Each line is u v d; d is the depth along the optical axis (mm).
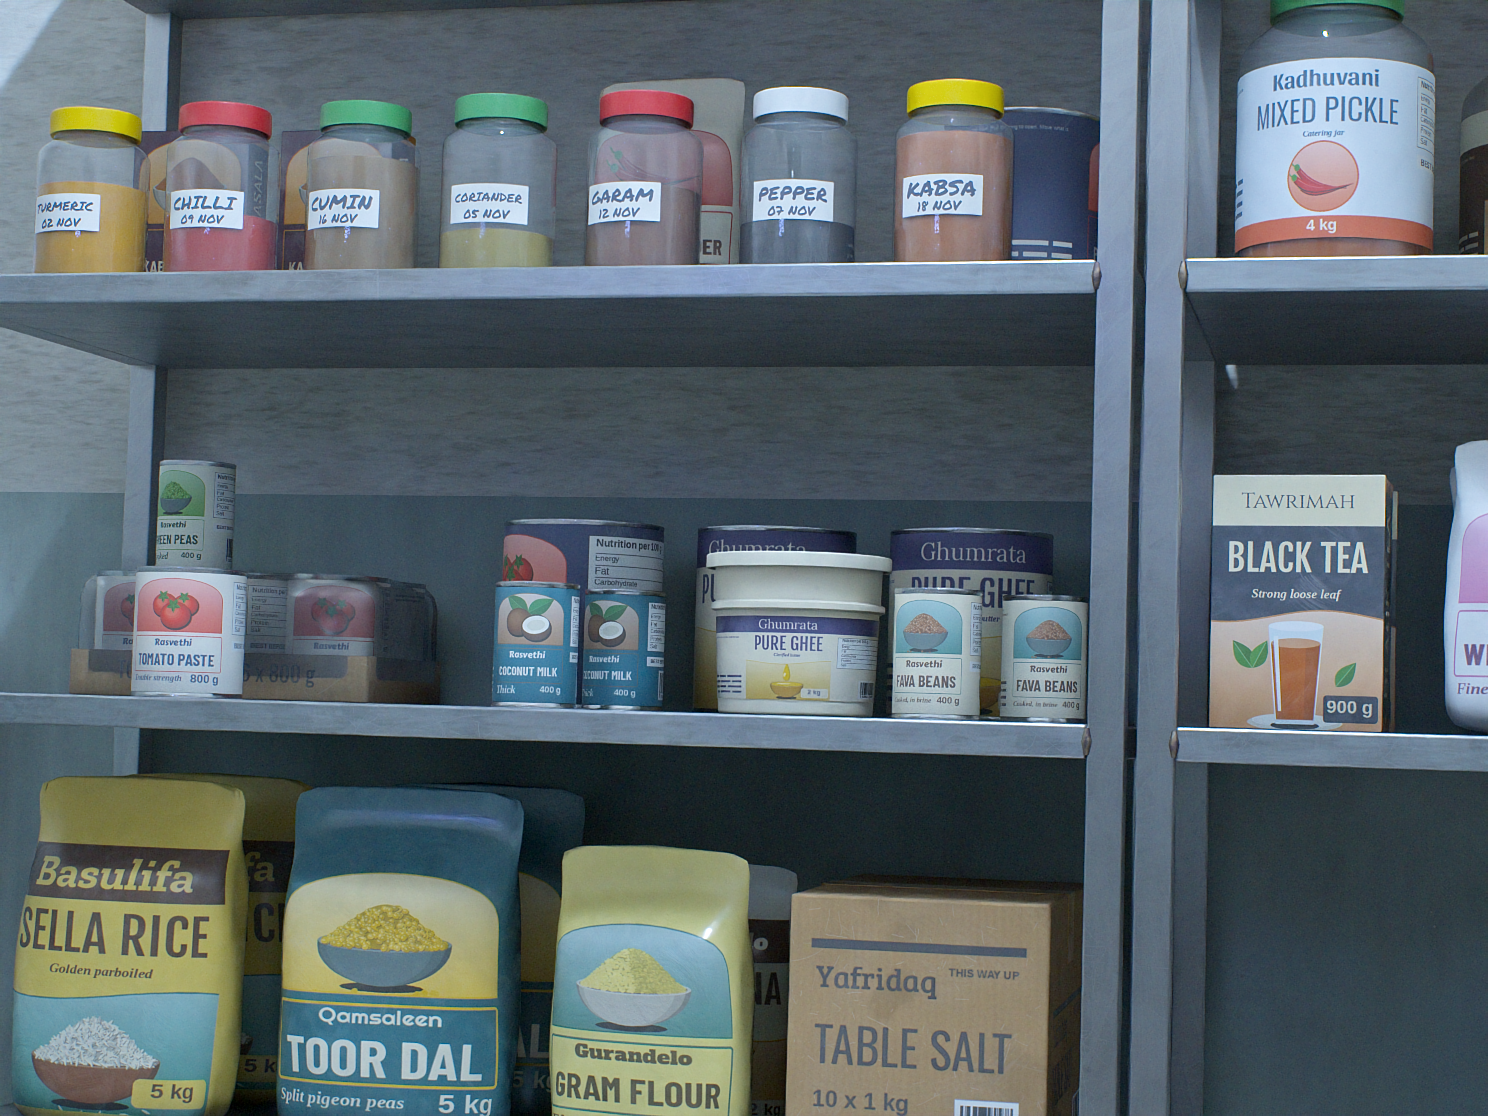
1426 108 2197
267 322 2451
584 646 2399
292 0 2748
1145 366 2132
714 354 2578
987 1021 2178
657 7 2732
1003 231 2241
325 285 2309
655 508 2697
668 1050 2241
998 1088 2172
